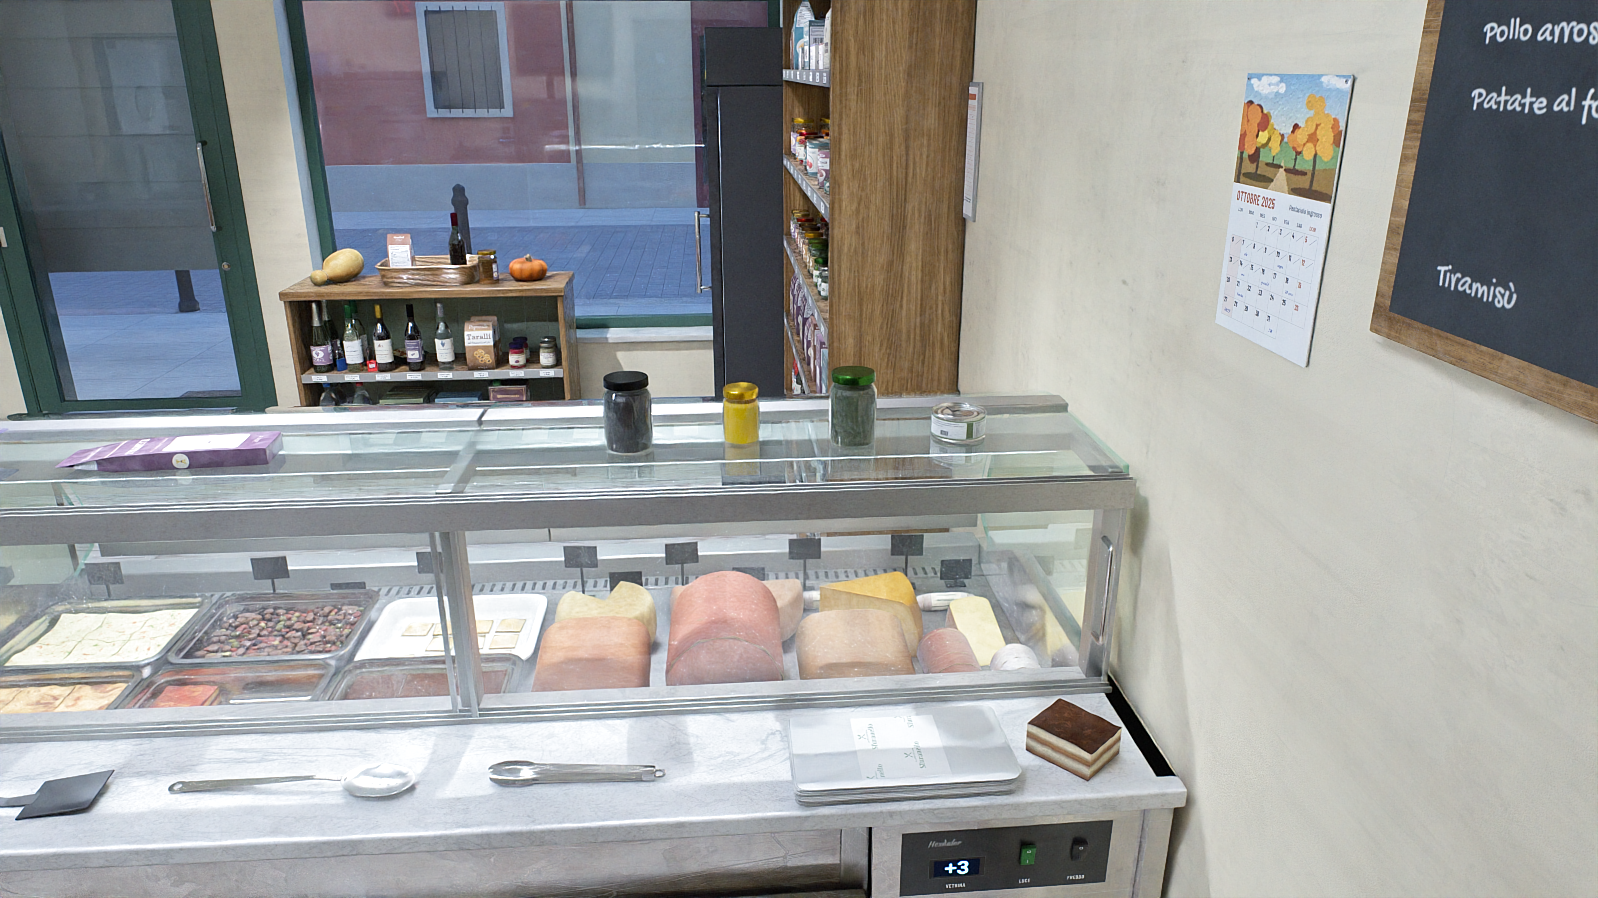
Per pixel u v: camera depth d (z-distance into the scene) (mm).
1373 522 1003
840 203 2554
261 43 4489
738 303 4397
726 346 4454
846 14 2409
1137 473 1576
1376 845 1009
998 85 2274
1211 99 1306
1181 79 1388
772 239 4320
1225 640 1311
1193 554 1395
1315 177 1075
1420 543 935
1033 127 2036
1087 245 1761
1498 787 844
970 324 2590
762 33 4048
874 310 2652
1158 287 1482
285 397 5018
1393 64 952
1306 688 1128
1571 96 730
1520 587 816
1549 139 751
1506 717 834
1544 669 793
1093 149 1719
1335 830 1078
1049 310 1972
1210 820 1362
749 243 4317
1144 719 1573
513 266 4649
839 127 2493
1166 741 1495
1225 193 1278
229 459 1498
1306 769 1131
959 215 2590
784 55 4021
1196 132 1350
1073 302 1838
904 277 2630
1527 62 769
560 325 4631
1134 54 1539
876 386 2720
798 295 3940
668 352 5115
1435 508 914
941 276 2638
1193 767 1410
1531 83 766
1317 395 1093
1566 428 767
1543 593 793
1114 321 1651
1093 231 1731
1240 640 1272
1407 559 954
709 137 4161
